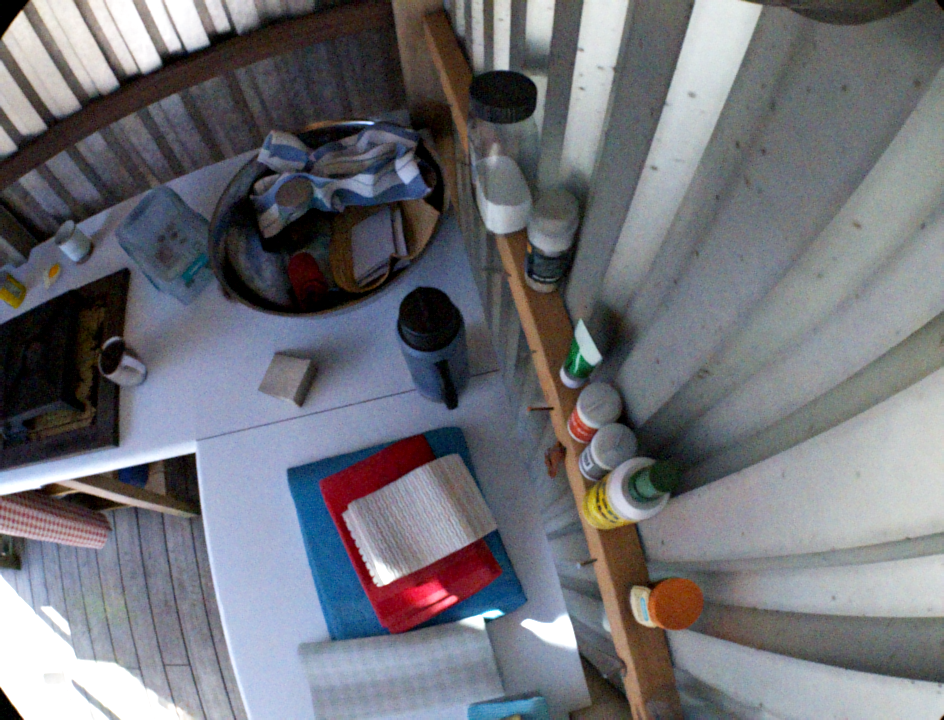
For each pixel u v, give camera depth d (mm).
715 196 274
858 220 149
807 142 156
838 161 143
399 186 975
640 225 358
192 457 1753
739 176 210
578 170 468
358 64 1054
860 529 167
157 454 860
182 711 1363
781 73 178
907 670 127
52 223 1100
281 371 895
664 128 269
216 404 892
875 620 175
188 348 936
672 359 341
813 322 213
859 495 167
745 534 275
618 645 482
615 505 378
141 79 832
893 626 158
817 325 212
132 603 1520
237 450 859
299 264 934
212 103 1002
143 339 947
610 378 569
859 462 166
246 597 760
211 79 936
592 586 884
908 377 137
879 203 136
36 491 1166
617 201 365
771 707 243
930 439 124
